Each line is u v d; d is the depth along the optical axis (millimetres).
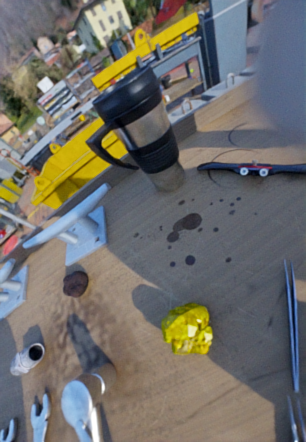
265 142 253
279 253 161
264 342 128
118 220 314
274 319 133
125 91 139
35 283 337
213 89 1400
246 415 106
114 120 166
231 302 159
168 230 249
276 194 197
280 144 236
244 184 229
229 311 156
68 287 239
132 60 1593
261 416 102
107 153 176
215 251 198
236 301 158
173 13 3342
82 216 275
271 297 144
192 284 190
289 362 112
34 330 261
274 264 158
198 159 306
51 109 4780
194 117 336
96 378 142
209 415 115
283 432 92
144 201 309
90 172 1127
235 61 1918
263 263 164
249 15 3785
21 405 191
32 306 300
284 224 174
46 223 374
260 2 3311
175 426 120
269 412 101
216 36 1623
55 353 216
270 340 126
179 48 1650
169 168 242
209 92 1396
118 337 191
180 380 139
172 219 256
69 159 1702
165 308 188
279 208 186
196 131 366
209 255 199
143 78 138
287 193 190
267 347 125
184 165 314
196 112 329
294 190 188
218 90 1339
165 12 3385
